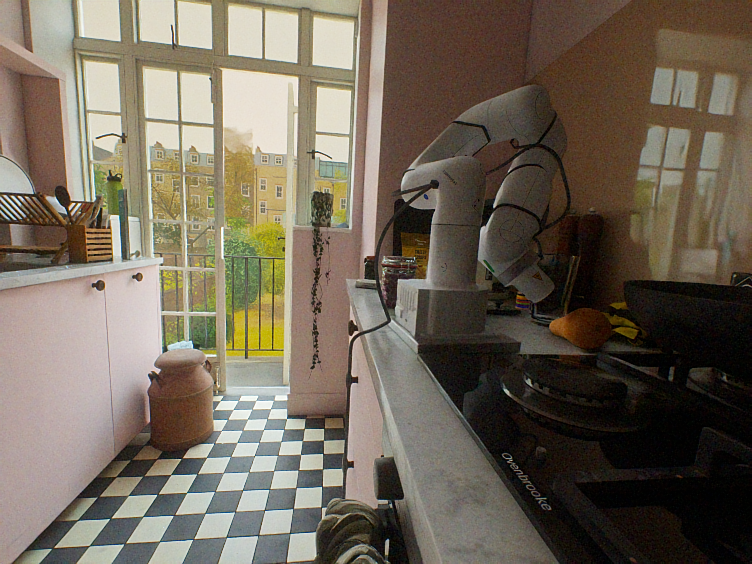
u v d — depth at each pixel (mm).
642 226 751
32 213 1296
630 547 165
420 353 459
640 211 758
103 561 1050
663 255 702
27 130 1549
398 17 1163
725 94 600
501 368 419
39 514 1060
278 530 1193
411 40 1180
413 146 1235
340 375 1967
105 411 1361
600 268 864
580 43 963
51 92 1538
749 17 569
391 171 1239
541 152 597
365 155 1775
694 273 641
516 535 188
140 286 1582
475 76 1226
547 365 368
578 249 857
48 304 1066
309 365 1934
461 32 1197
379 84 1299
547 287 557
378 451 511
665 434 287
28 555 1057
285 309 2229
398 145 1228
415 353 481
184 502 1292
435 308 495
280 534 1180
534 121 563
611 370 433
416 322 502
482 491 220
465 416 299
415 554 280
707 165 625
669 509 203
